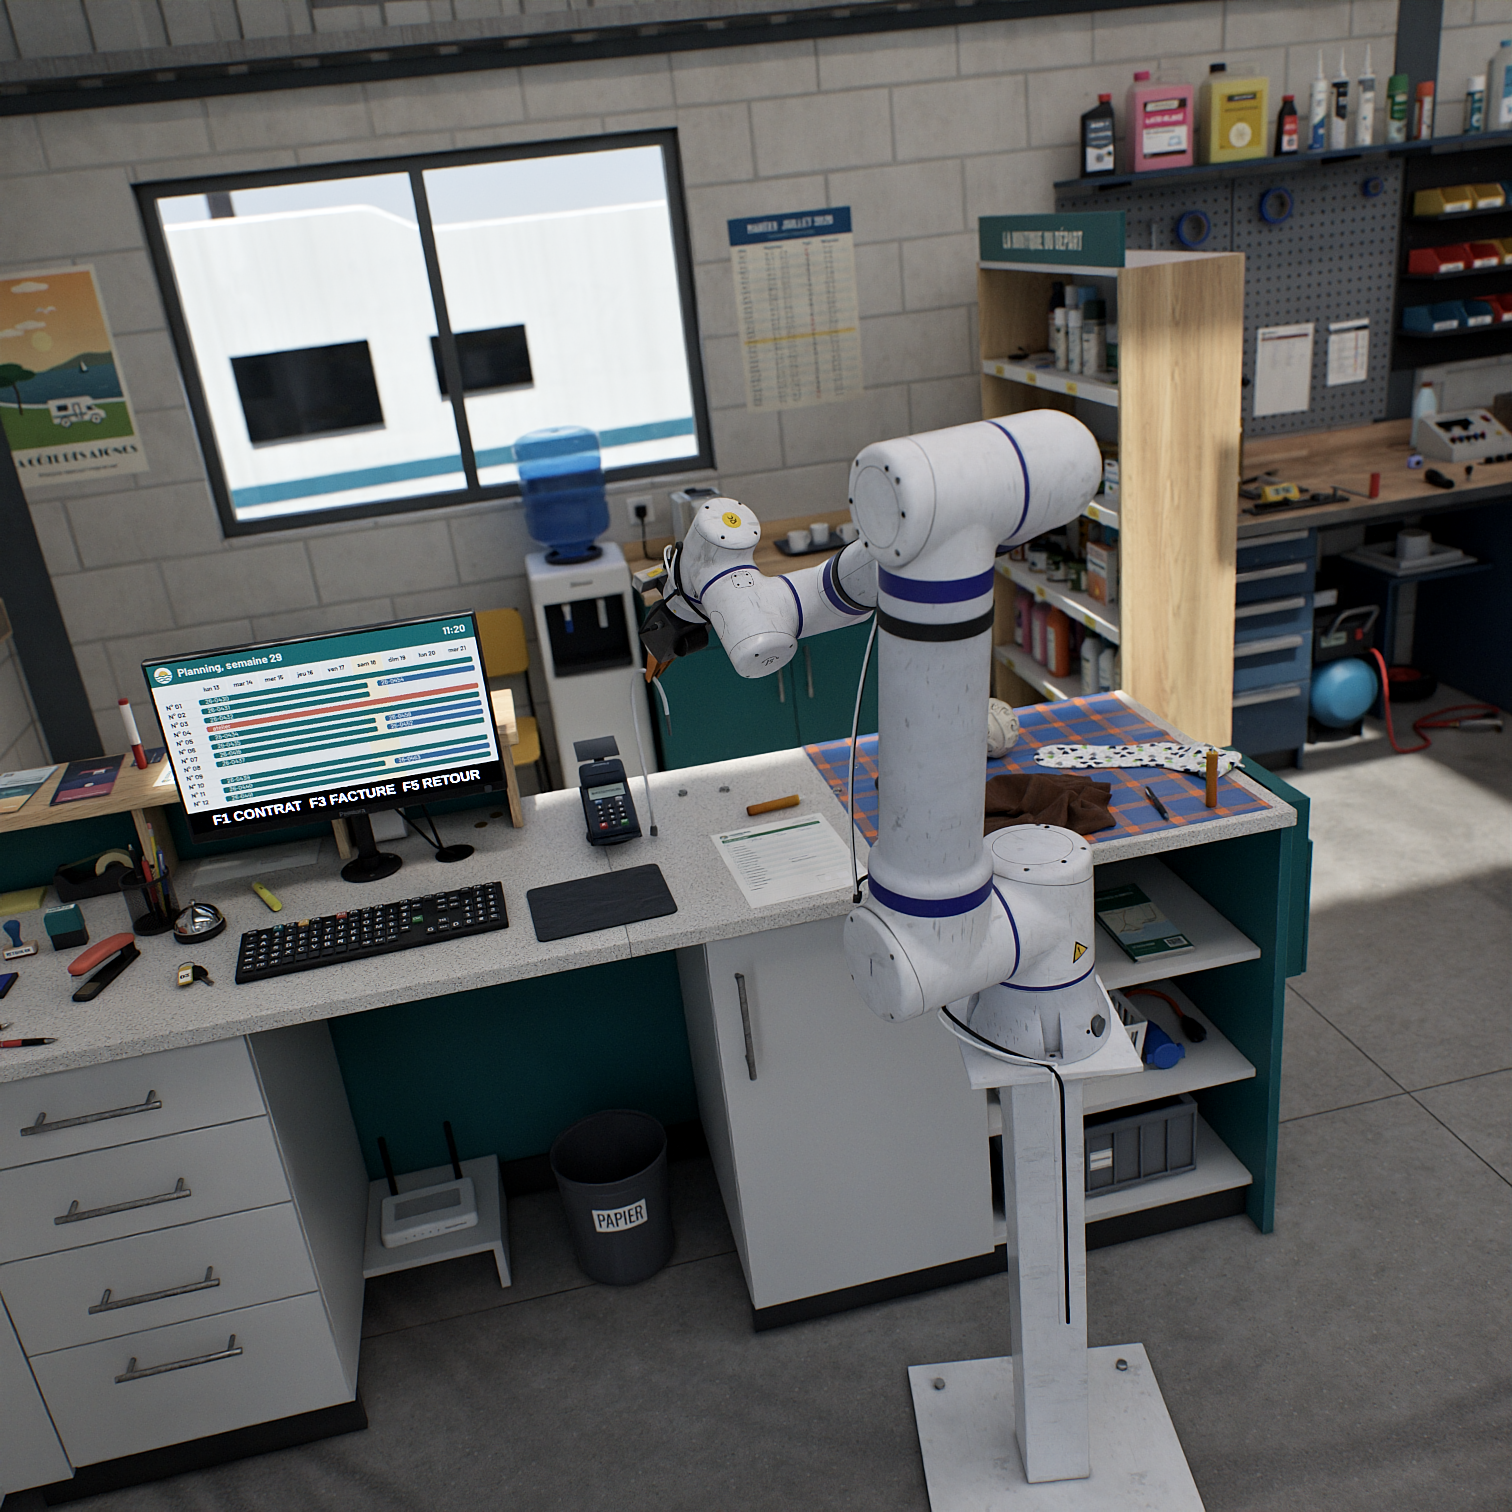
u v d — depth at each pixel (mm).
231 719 2254
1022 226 3851
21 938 2363
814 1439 2329
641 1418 2408
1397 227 4687
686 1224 2855
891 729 1583
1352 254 4688
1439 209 4547
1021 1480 2201
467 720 2338
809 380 4471
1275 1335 2429
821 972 2263
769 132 4180
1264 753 4539
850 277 4381
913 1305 2584
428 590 4458
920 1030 2346
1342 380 4845
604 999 2874
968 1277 2623
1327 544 5088
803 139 4207
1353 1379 2326
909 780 1596
